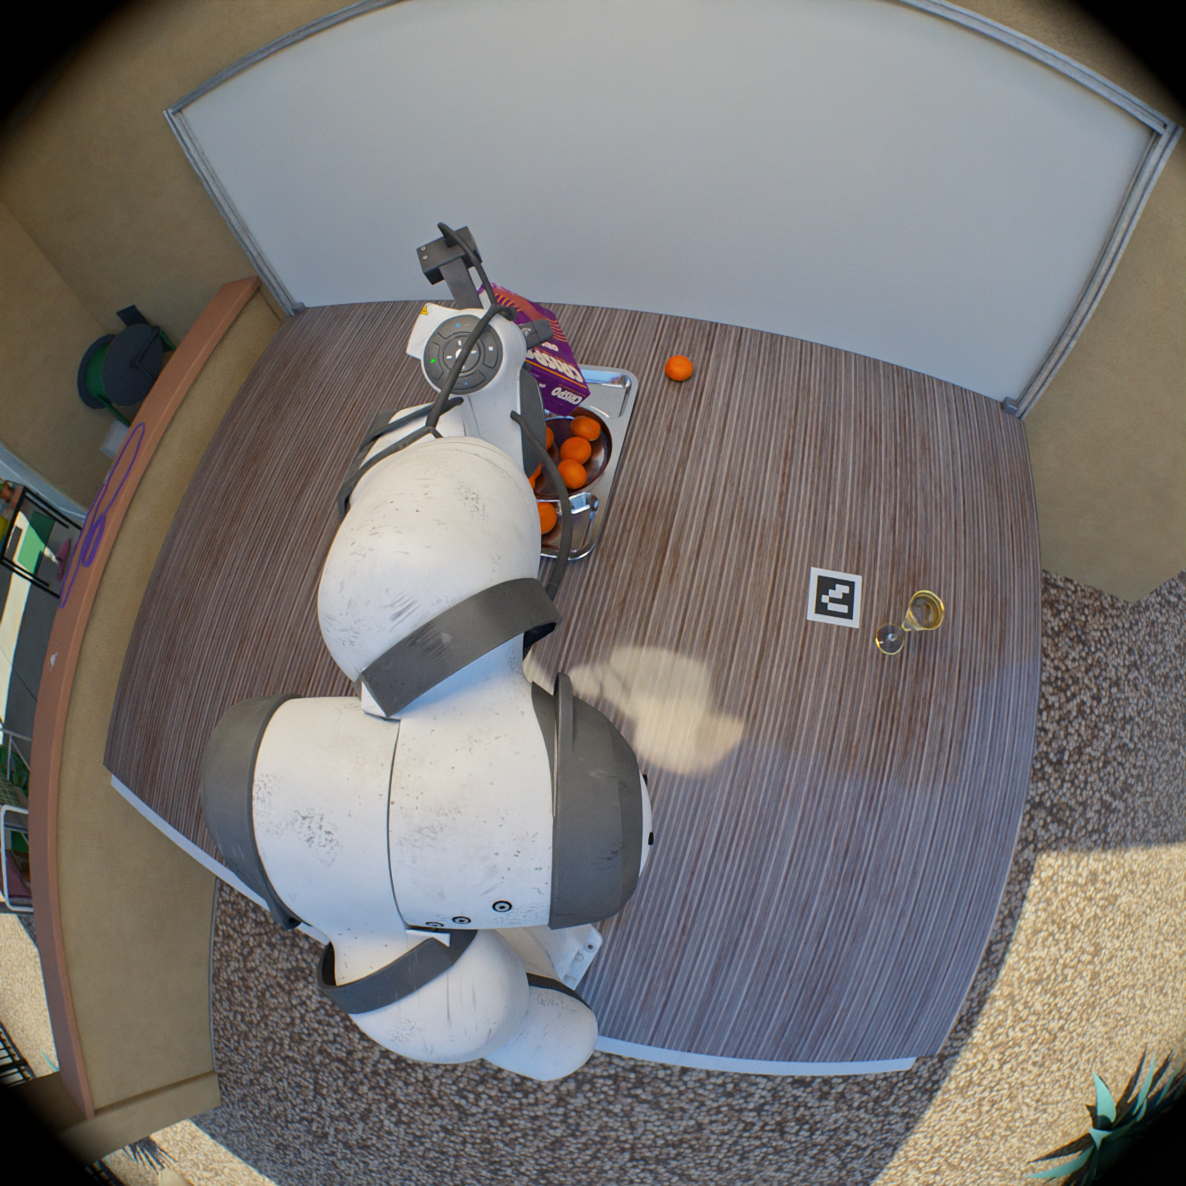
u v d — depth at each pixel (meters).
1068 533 1.372
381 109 0.647
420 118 0.676
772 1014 0.657
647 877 0.757
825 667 0.826
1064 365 0.840
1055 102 0.255
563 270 1.030
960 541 0.863
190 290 1.316
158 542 1.235
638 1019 0.679
